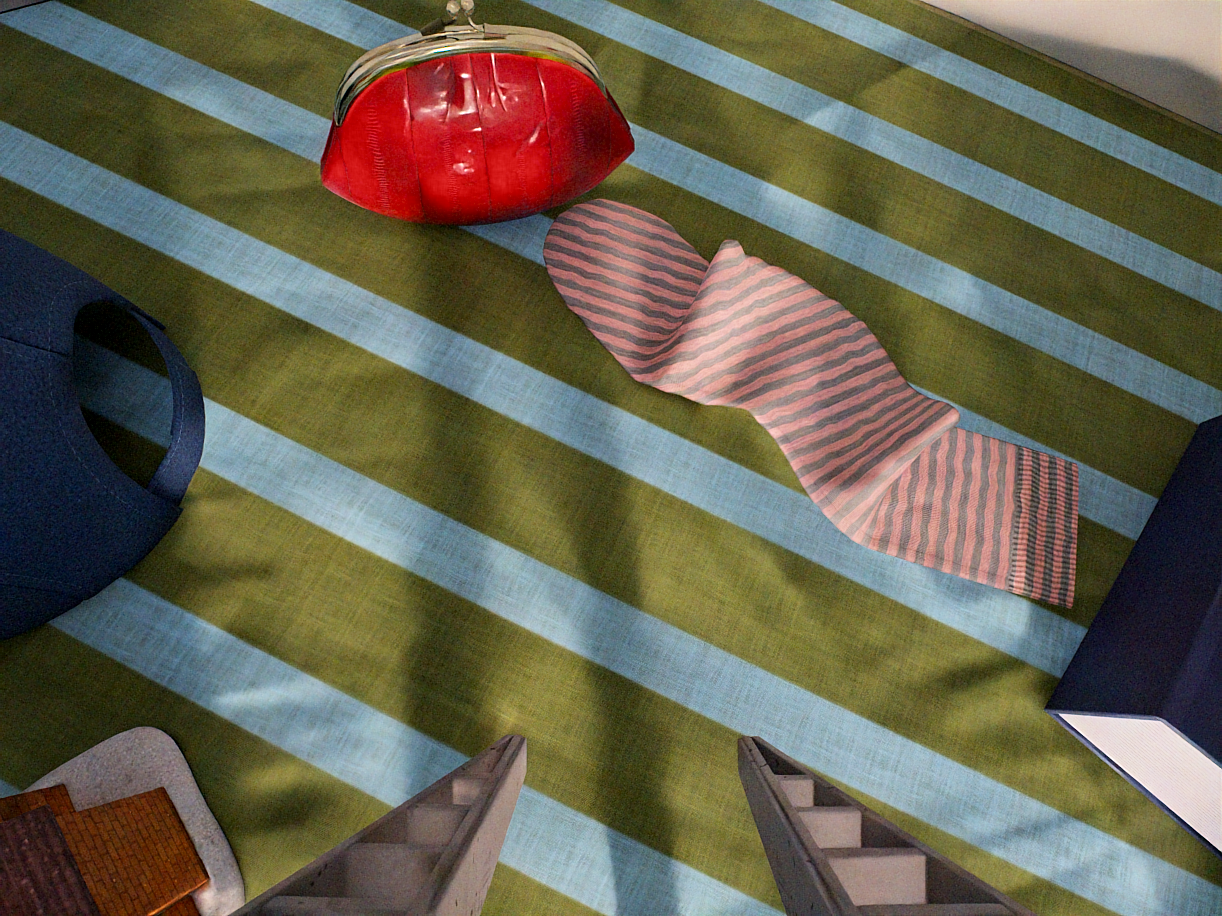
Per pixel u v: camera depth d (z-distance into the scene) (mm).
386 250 303
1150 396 319
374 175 261
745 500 281
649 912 228
